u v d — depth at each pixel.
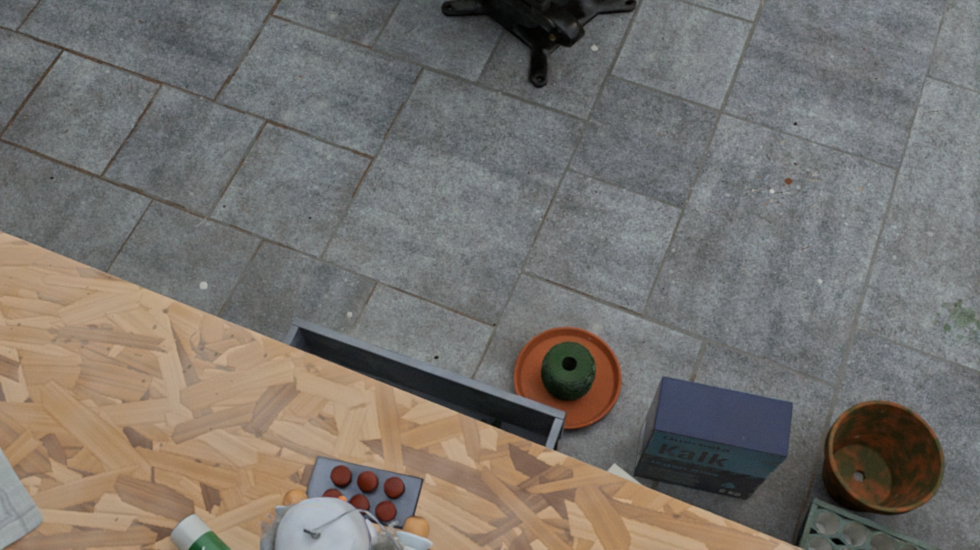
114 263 1.570
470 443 0.452
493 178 1.626
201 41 1.751
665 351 1.495
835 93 1.687
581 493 0.442
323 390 0.464
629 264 1.557
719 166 1.630
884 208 1.592
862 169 1.623
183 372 0.469
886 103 1.677
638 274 1.550
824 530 1.331
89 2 1.792
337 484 0.368
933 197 1.600
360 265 1.563
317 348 1.450
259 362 0.470
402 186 1.622
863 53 1.721
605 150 1.646
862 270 1.547
